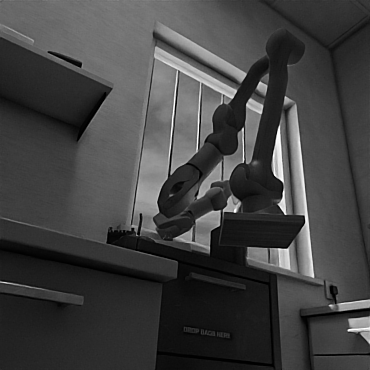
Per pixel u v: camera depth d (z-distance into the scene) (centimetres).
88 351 45.5
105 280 50.0
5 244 43.5
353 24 265.7
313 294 173.2
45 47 140.2
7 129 120.2
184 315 81.1
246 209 77.2
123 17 170.3
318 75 259.6
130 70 160.5
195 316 82.5
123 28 167.6
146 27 176.7
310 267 181.3
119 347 47.8
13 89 118.6
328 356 147.9
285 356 150.1
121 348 47.9
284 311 158.9
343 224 208.6
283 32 85.7
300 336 158.8
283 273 162.8
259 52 226.4
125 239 79.8
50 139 127.4
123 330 48.9
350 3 251.5
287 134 226.1
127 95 154.3
